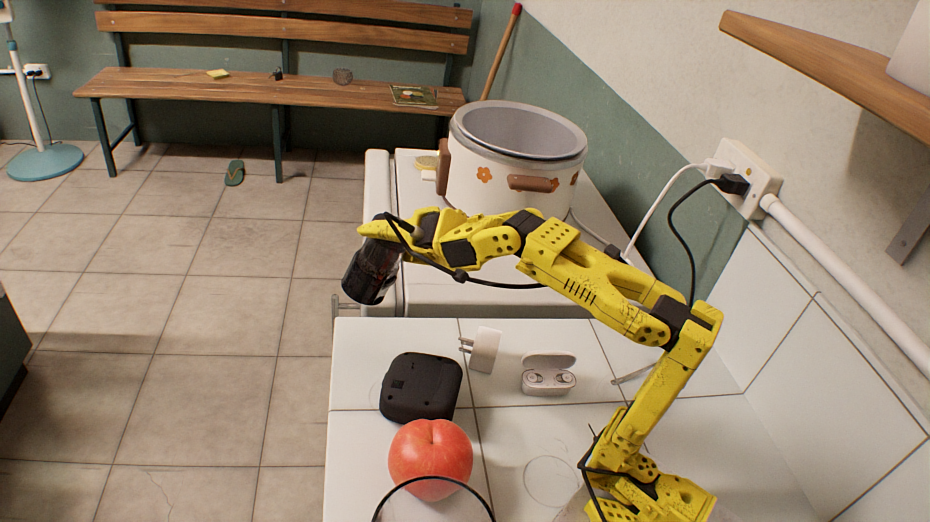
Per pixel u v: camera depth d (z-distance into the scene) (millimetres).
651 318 362
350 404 571
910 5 438
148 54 2320
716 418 632
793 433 580
